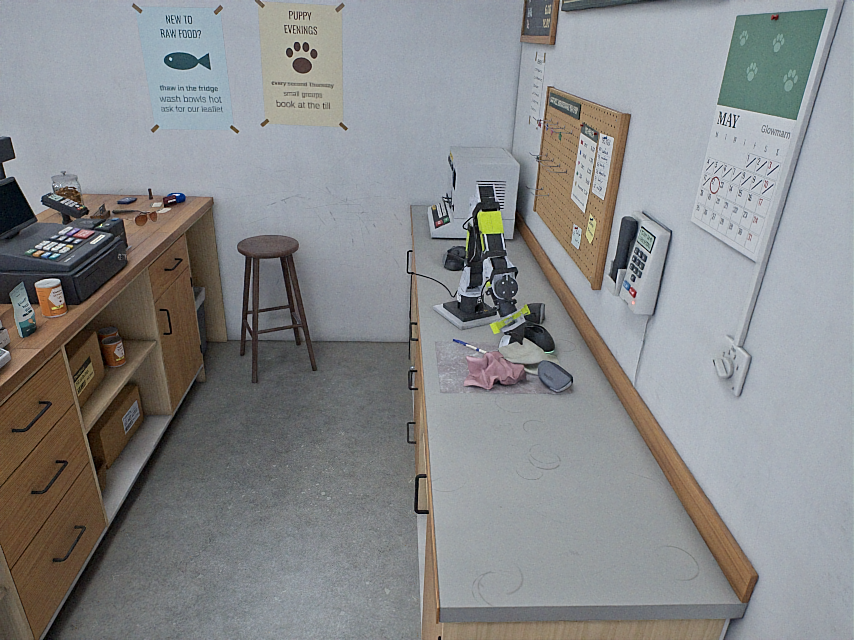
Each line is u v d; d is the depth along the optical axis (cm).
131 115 324.8
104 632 198.1
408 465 280.1
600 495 133.8
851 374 85.7
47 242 214.6
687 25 136.0
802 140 96.3
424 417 158.4
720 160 120.6
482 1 308.7
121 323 267.4
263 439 293.7
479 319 210.7
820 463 91.7
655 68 152.6
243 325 357.0
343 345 383.9
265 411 315.1
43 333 188.4
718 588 112.1
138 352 260.9
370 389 338.1
